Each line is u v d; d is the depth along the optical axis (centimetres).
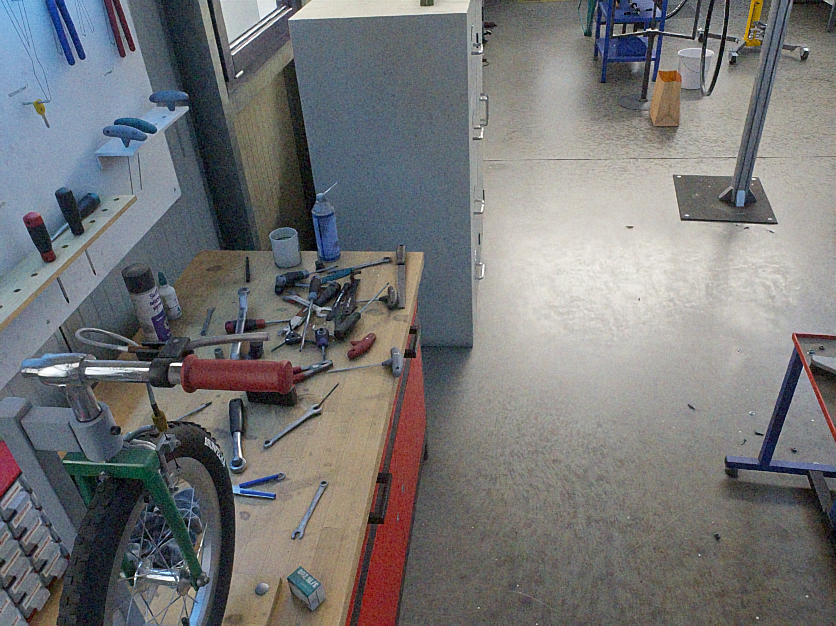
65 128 142.7
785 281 323.5
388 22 223.6
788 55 620.3
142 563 88.2
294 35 229.7
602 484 231.0
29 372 67.9
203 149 243.5
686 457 238.4
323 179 259.4
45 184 136.9
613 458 240.2
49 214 138.3
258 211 299.5
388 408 146.5
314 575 113.7
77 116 146.5
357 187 259.5
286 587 112.2
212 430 143.9
